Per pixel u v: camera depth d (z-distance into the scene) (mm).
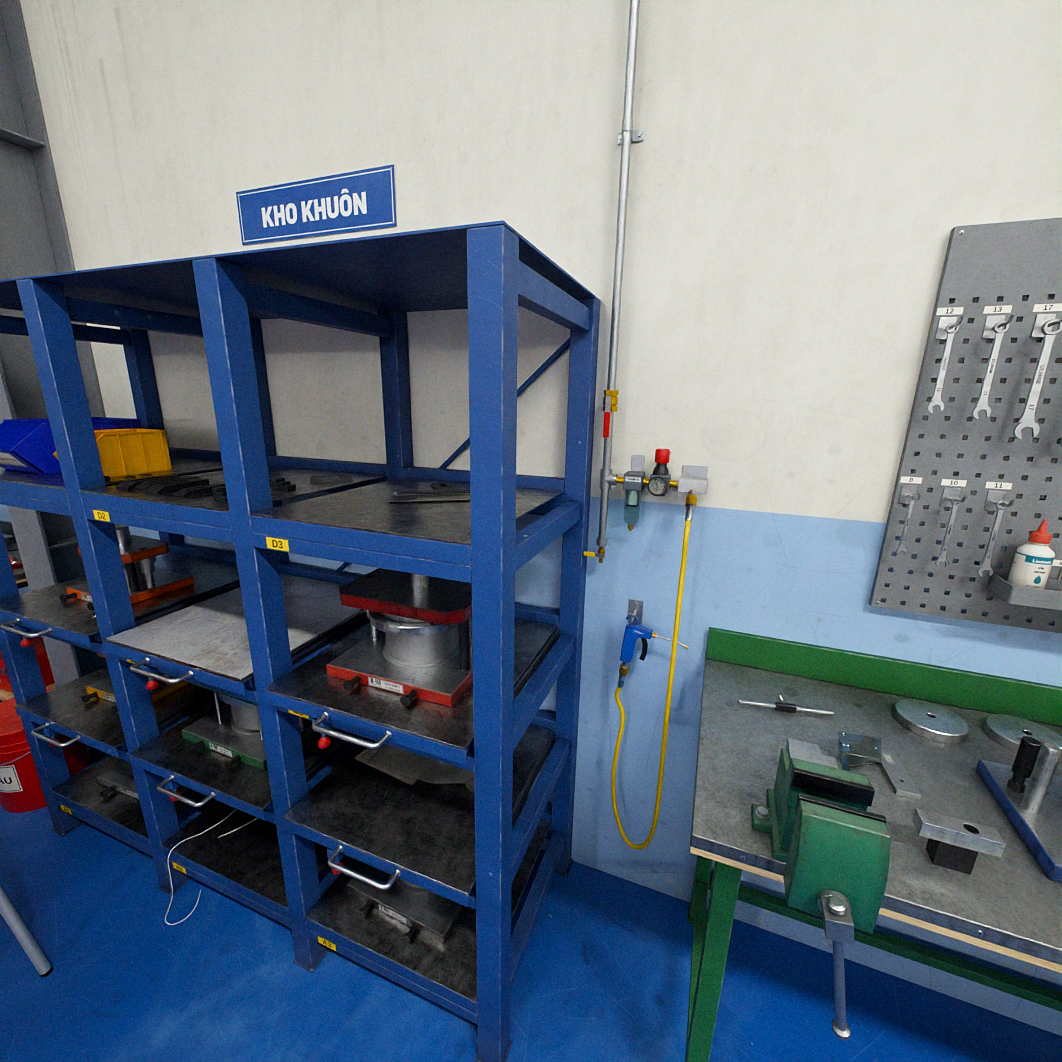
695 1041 963
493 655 878
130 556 1492
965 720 1097
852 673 1211
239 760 1370
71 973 1349
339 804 1233
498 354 739
